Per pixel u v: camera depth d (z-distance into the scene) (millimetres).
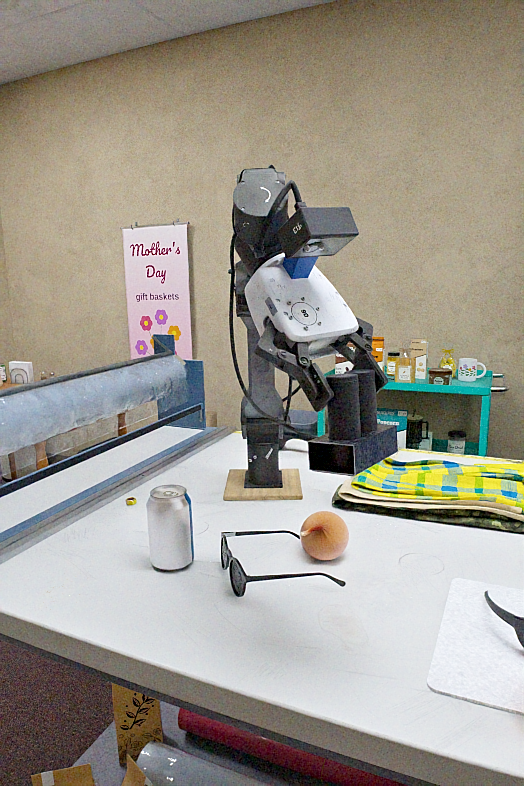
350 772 1139
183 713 1315
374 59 2535
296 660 601
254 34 2747
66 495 1090
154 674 604
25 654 1941
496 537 874
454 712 518
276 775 1219
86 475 1203
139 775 962
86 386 1166
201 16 2693
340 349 600
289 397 1007
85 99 3251
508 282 2492
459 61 2388
